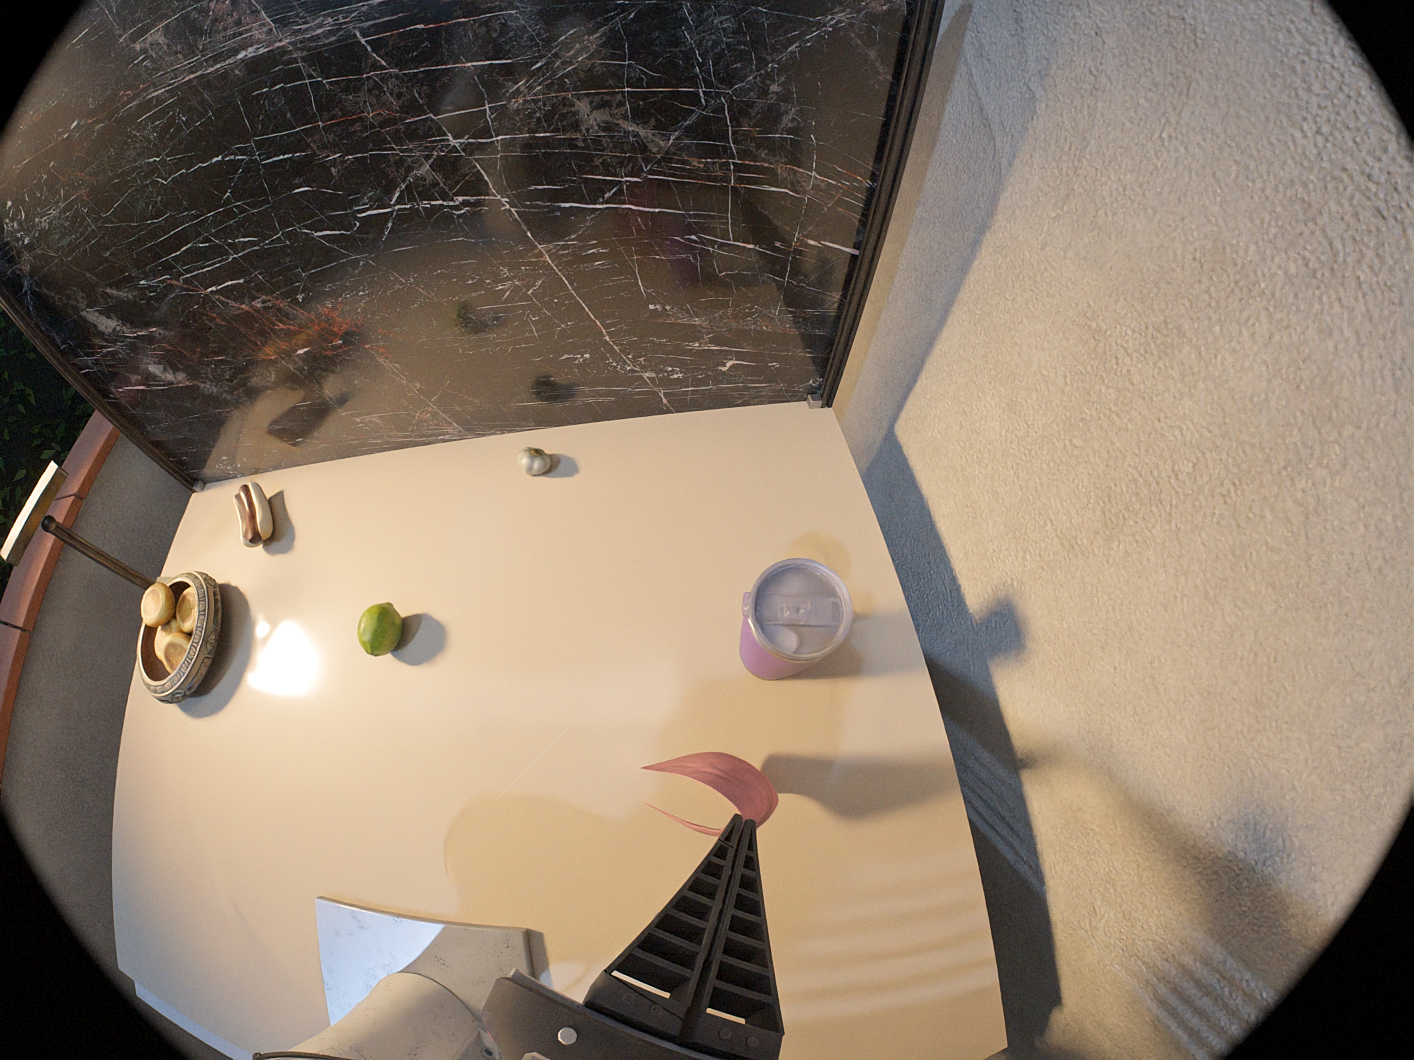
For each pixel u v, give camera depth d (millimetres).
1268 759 139
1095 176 278
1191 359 231
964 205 481
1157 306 254
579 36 262
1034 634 444
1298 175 101
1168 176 205
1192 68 141
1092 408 347
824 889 333
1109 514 336
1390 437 78
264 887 257
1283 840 100
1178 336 239
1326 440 125
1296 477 150
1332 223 89
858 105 337
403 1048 143
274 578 499
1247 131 124
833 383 657
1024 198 376
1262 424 175
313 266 364
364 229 353
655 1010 85
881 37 279
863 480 942
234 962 178
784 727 435
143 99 138
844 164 391
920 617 727
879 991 260
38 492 217
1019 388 451
